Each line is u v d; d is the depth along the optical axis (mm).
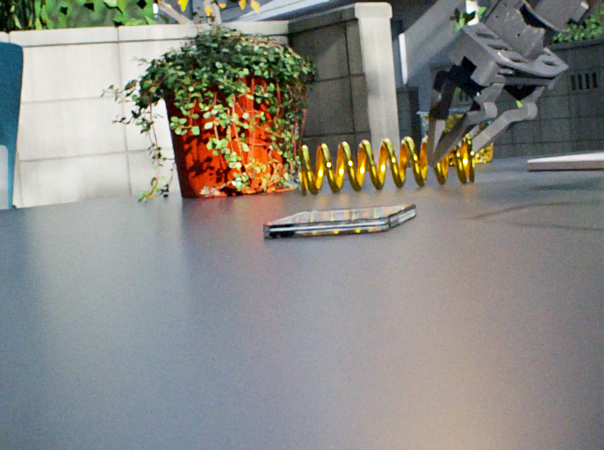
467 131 915
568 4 890
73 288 421
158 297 376
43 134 3970
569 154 1509
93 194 4065
